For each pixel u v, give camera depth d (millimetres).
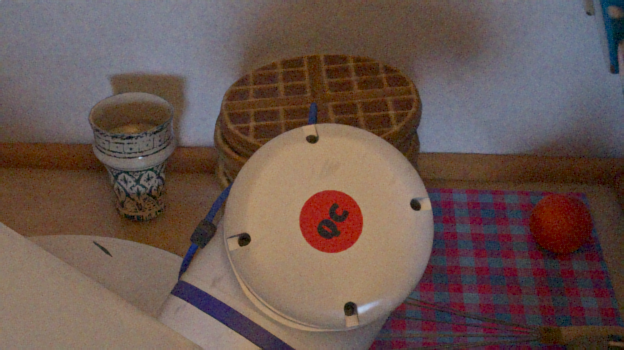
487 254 978
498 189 1071
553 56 1023
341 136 499
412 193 496
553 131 1070
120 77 1060
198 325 491
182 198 1058
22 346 170
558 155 1085
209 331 488
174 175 1092
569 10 995
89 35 1036
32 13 1025
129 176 985
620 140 1072
